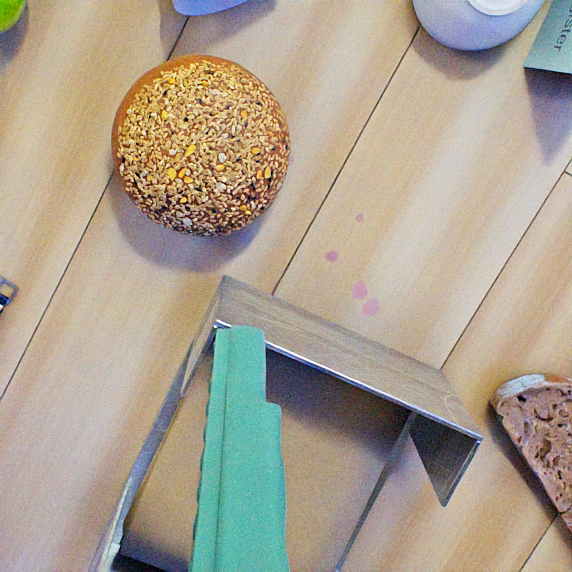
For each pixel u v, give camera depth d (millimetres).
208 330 363
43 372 445
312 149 421
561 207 433
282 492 124
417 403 371
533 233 436
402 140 421
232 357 164
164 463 442
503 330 449
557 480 457
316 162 422
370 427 440
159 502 447
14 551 470
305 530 455
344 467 446
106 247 429
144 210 382
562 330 450
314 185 425
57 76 407
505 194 430
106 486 463
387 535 477
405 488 470
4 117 411
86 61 406
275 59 409
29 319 437
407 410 438
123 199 423
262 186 372
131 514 453
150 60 407
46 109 411
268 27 405
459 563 483
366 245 434
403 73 413
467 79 415
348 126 418
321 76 412
